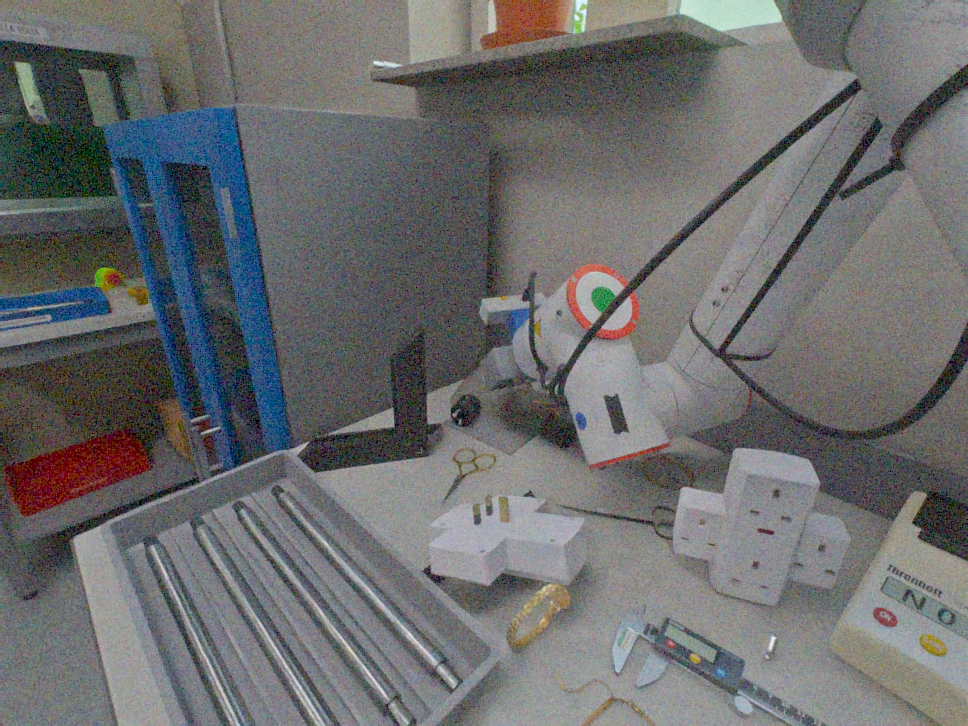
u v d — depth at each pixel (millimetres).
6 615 1339
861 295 488
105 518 1696
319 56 1073
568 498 533
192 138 524
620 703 334
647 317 667
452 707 293
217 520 486
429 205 665
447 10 890
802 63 471
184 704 321
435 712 290
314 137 527
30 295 1354
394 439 577
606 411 427
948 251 433
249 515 472
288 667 334
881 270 471
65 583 1441
